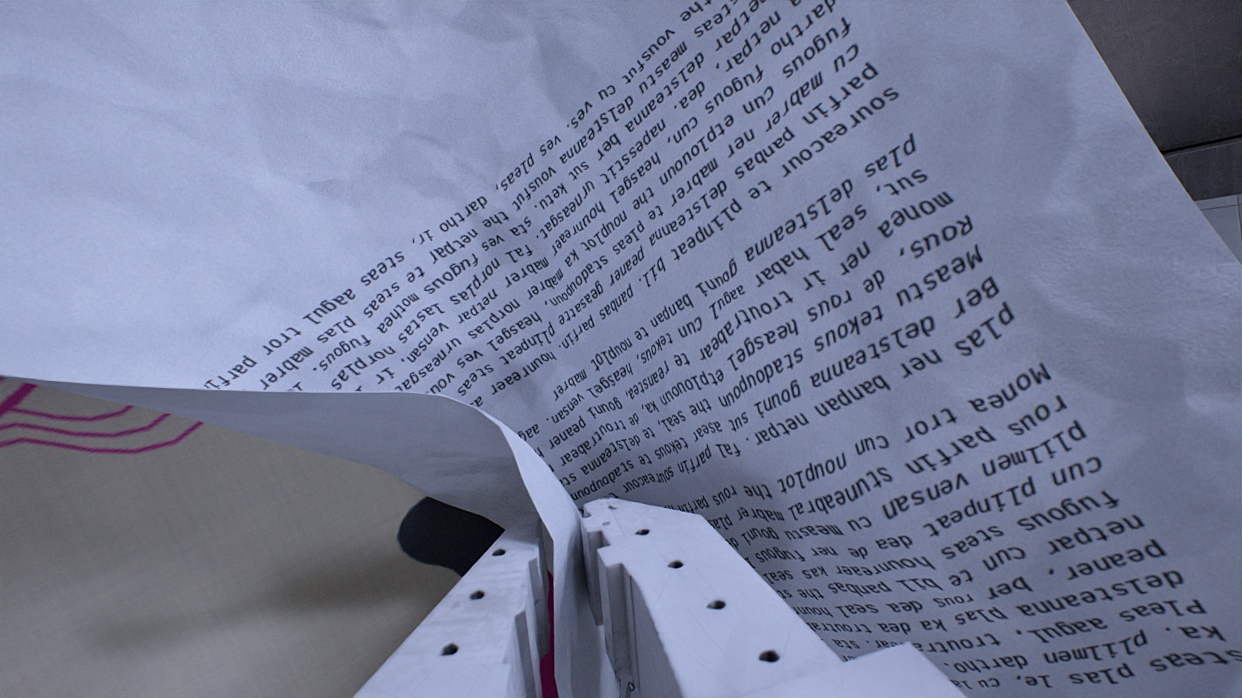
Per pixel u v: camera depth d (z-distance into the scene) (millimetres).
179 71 115
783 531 113
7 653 105
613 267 129
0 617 105
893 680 50
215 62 118
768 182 104
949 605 101
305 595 128
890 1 95
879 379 95
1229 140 1647
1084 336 83
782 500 110
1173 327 79
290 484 126
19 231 101
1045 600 93
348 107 129
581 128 129
